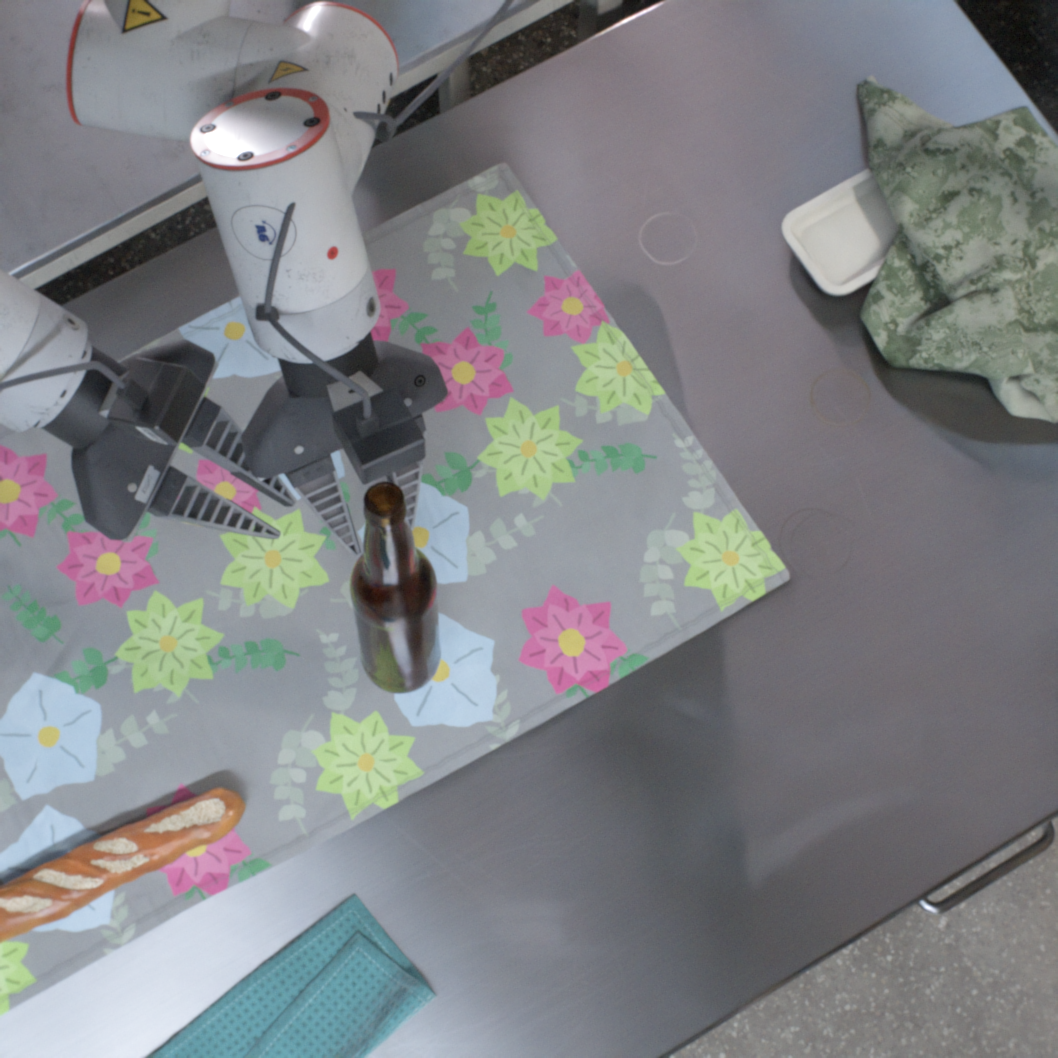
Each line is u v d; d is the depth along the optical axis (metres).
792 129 1.649
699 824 1.449
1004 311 1.554
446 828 1.447
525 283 1.598
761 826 1.448
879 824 1.449
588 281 1.600
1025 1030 2.226
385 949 1.415
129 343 1.579
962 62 1.672
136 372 1.155
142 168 1.619
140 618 1.499
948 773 1.462
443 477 1.540
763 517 1.531
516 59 2.659
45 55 1.656
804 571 1.516
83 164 1.621
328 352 1.157
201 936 1.419
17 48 1.658
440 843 1.443
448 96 2.342
